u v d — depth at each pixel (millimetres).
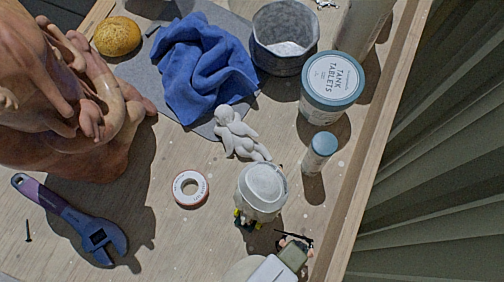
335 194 501
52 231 480
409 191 609
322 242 472
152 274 463
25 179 493
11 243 475
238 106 541
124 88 488
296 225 486
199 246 475
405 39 471
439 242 478
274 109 543
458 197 481
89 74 422
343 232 385
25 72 251
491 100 501
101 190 499
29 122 295
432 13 749
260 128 533
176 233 481
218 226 484
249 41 527
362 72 460
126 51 554
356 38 498
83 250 472
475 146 440
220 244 476
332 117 492
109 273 463
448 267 439
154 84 552
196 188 501
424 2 488
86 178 457
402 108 991
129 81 553
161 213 489
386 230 702
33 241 476
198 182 489
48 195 485
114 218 487
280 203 345
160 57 568
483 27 636
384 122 429
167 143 523
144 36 580
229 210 492
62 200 484
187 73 500
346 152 521
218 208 492
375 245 743
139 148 520
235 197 420
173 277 462
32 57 247
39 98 282
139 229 482
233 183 504
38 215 487
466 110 563
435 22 784
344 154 520
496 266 355
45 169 384
